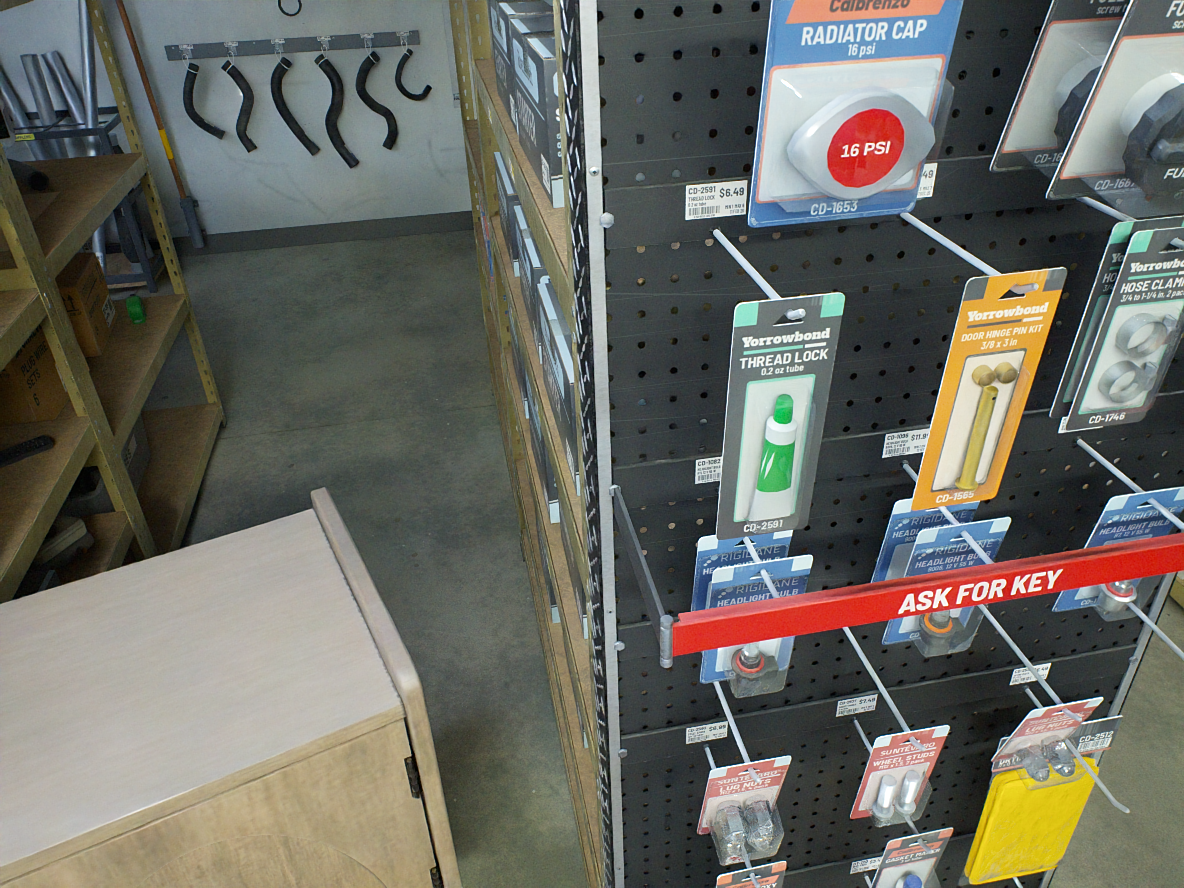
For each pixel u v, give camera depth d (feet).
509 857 5.443
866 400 2.462
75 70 12.855
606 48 1.857
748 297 2.225
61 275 7.840
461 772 5.971
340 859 3.673
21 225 5.713
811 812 3.449
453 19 8.292
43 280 5.921
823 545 2.719
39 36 12.557
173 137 13.554
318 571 4.071
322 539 4.268
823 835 3.549
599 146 1.947
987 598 2.119
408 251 14.371
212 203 14.156
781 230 2.129
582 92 1.883
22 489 5.687
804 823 3.479
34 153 13.030
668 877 3.496
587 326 2.183
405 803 3.664
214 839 3.261
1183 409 2.685
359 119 13.919
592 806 4.599
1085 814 5.563
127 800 3.079
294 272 13.752
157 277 13.368
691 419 2.385
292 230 14.597
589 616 3.086
